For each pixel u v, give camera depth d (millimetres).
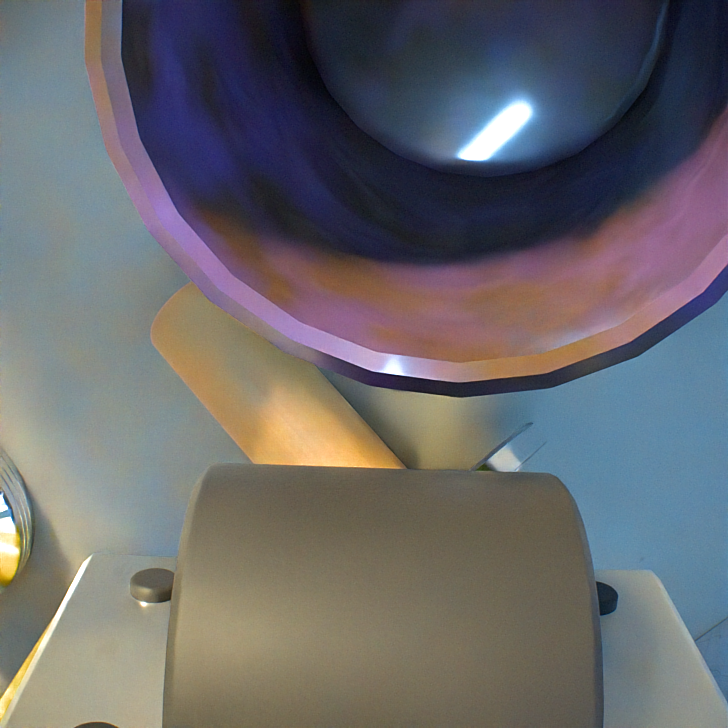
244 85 151
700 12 150
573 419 222
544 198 174
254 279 120
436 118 195
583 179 173
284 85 169
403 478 104
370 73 193
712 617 237
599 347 114
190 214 118
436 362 118
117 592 121
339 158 174
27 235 223
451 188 186
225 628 87
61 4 201
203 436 236
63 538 254
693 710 102
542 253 148
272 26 169
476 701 85
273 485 101
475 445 227
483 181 193
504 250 153
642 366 215
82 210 218
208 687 85
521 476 106
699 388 215
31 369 236
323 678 85
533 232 159
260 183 140
